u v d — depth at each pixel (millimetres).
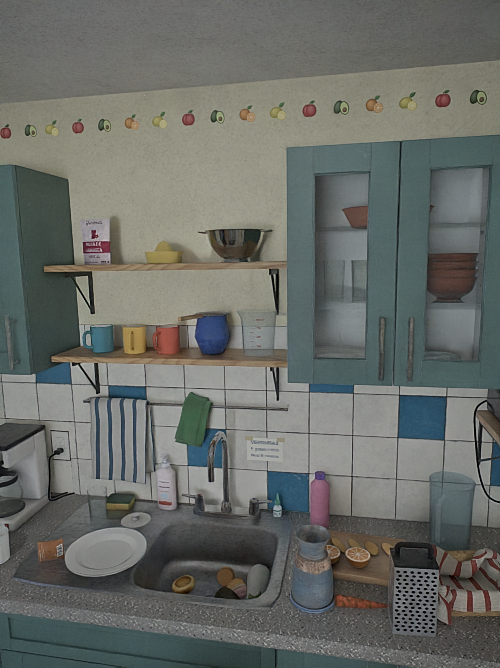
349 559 1410
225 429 1787
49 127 1728
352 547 1505
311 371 1375
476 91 1461
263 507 1805
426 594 1174
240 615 1273
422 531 1642
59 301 1698
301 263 1332
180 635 1259
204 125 1627
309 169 1288
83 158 1724
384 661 1163
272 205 1627
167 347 1627
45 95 1669
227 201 1653
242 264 1474
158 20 1159
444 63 1453
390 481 1699
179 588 1576
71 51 1322
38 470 1812
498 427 1438
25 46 1286
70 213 1759
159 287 1748
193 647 1299
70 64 1409
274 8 1113
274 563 1482
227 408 1712
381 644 1169
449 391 1612
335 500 1747
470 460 1635
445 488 1667
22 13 1114
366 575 1388
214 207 1665
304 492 1765
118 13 1122
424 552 1219
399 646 1162
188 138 1644
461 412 1615
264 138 1598
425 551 1224
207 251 1694
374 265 1297
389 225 1274
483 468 1632
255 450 1772
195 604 1316
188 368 1772
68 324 1756
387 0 1087
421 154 1232
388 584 1368
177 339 1643
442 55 1395
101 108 1683
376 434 1681
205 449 1811
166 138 1658
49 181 1631
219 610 1292
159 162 1675
